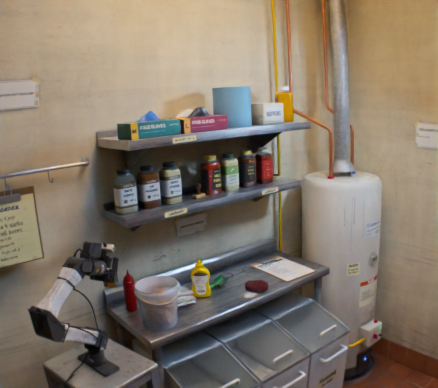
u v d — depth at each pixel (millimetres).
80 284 2028
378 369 2854
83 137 1930
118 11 1923
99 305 2107
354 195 2442
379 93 2679
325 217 2525
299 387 2116
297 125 2313
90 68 1893
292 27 2624
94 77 1913
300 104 2767
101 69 1927
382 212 2834
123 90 2013
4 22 1618
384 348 2988
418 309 2718
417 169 2570
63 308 1989
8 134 1718
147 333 1842
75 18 1805
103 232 2066
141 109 2088
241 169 2358
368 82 2727
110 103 1984
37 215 1779
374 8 2561
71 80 1849
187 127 1900
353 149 2689
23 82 1713
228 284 2310
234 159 2292
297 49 2679
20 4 1643
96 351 1602
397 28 2470
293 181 2487
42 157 1827
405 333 2826
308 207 2619
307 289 2746
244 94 2098
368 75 2715
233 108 2093
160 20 2066
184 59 2189
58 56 1792
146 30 2030
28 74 1726
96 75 1917
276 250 2781
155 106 2132
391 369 2836
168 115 2186
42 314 1349
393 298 2869
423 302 2680
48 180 1860
